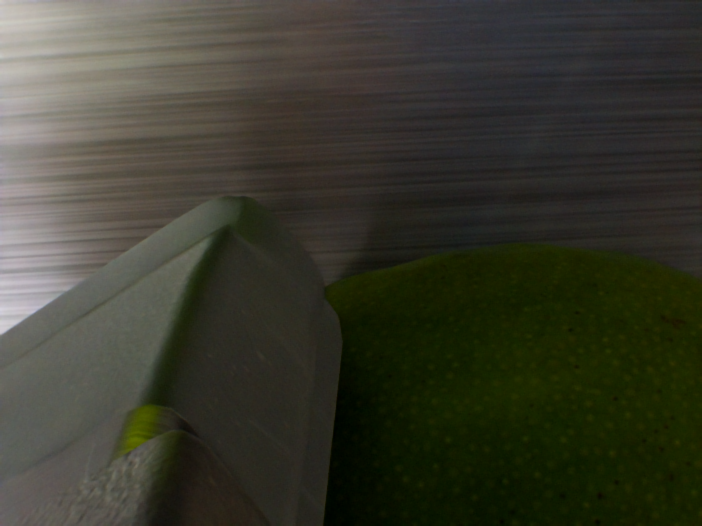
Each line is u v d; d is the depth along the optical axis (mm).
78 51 145
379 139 146
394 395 101
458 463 97
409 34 146
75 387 77
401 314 108
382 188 147
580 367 101
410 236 147
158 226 146
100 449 61
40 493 60
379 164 147
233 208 102
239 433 71
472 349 103
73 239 146
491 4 146
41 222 146
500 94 146
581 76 147
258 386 77
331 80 146
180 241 102
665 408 99
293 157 146
